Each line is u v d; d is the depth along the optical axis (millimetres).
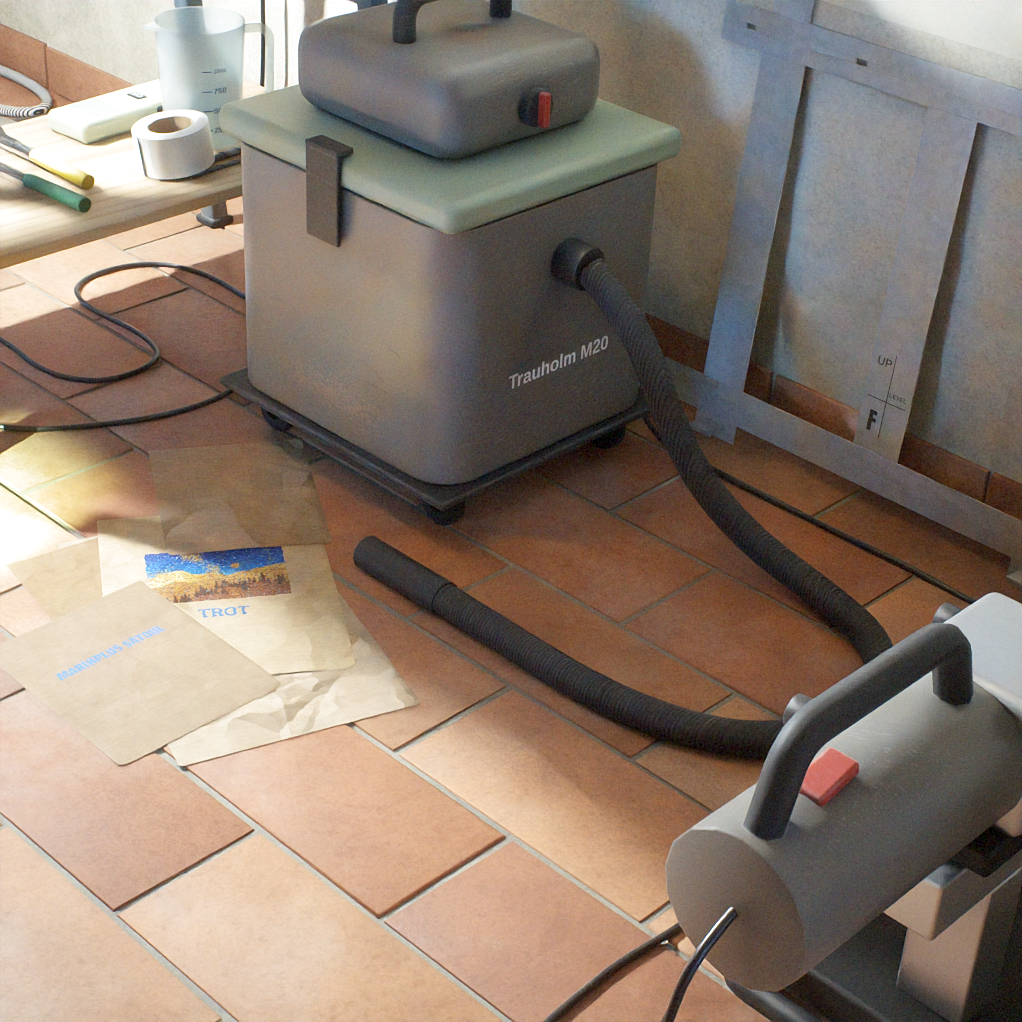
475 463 2091
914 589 2082
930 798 1226
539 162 2006
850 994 1504
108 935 1591
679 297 2405
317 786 1761
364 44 2015
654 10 2274
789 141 2168
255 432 2306
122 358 2451
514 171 1982
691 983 1575
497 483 2116
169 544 2081
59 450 2249
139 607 1981
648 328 2018
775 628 2009
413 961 1582
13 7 3258
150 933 1595
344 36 2033
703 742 1813
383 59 1990
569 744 1830
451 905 1638
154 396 2370
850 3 2077
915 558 2136
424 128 1967
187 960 1571
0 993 1532
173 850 1680
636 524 2171
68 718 1827
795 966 1160
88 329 2515
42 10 3198
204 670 1895
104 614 1968
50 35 3207
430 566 2078
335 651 1933
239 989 1547
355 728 1841
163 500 2163
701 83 2262
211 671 1894
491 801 1755
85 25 3124
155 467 2223
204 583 2025
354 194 2004
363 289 2047
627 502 2215
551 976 1574
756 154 2204
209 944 1588
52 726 1818
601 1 2327
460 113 1951
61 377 2394
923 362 2175
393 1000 1545
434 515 2145
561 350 2119
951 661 1245
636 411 2258
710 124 2273
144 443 2272
